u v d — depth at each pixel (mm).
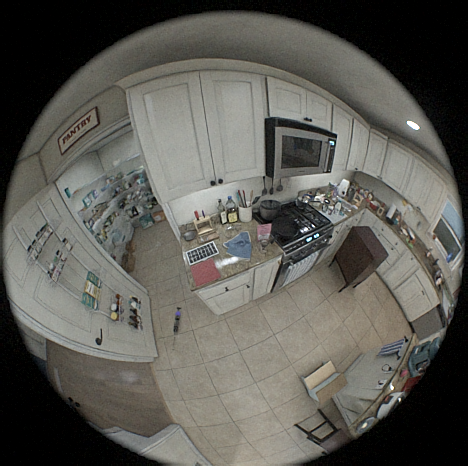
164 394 744
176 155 569
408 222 885
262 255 1027
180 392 806
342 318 1227
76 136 251
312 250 1226
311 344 1120
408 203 794
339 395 407
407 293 725
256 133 627
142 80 188
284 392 757
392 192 1085
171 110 388
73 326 317
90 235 878
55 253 356
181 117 436
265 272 1114
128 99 239
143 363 1020
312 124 646
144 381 822
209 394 820
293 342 1193
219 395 813
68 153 285
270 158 752
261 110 522
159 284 1917
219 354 1197
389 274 1165
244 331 1381
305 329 1273
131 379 785
